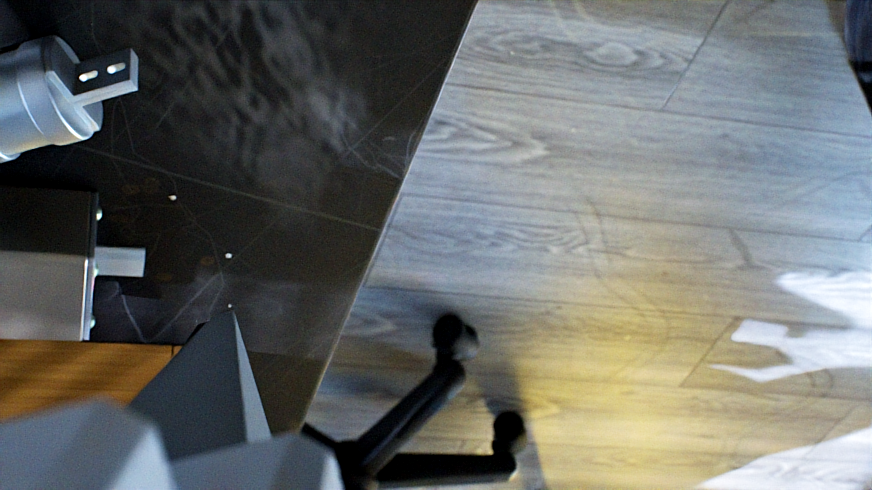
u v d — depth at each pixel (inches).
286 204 17.11
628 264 69.60
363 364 74.44
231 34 14.68
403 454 76.65
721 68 58.50
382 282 68.37
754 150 63.28
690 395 81.44
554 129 60.40
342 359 73.78
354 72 15.35
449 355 70.65
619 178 63.78
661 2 54.93
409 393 71.72
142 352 19.14
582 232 66.90
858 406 84.82
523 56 56.45
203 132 15.87
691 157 63.15
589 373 78.04
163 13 14.35
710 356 78.01
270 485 2.37
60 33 14.42
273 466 2.46
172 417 3.75
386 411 78.87
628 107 59.80
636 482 90.12
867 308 75.66
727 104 60.44
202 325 5.39
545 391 79.13
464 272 68.50
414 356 74.39
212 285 18.32
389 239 65.54
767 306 74.36
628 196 64.98
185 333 19.17
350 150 16.42
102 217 16.91
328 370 74.52
